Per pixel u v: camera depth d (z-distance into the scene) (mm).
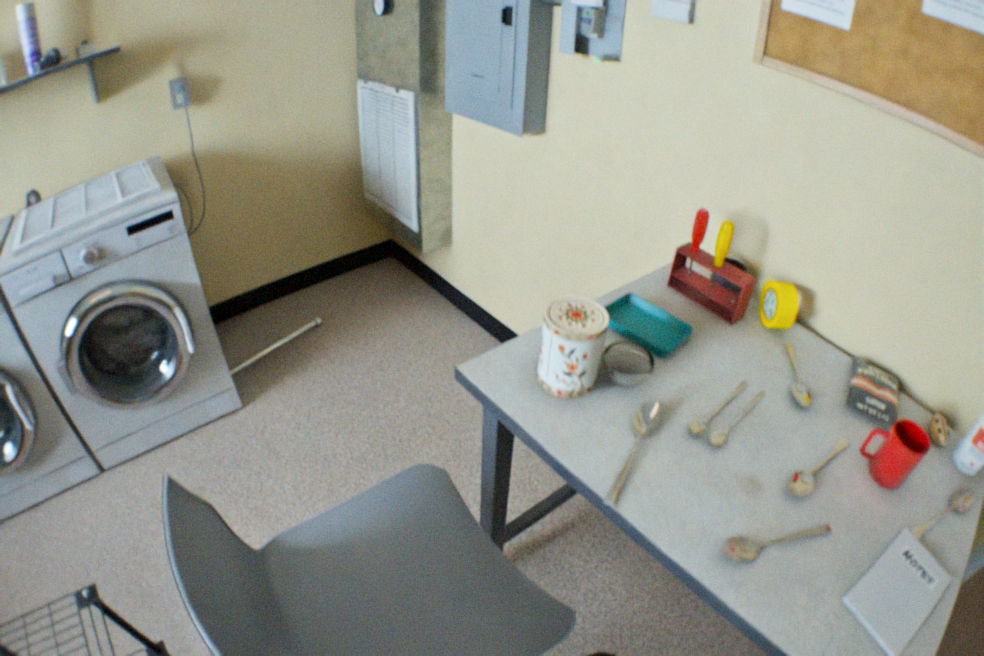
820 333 1032
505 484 1077
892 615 502
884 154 762
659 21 1031
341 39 1847
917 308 813
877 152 773
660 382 885
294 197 2120
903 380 884
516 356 927
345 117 2069
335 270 2458
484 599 850
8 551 1138
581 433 792
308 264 2345
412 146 1809
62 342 1163
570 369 811
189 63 1509
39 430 1221
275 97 1816
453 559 915
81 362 1228
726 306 1014
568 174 1487
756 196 1044
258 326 2161
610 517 696
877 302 889
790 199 978
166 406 1542
